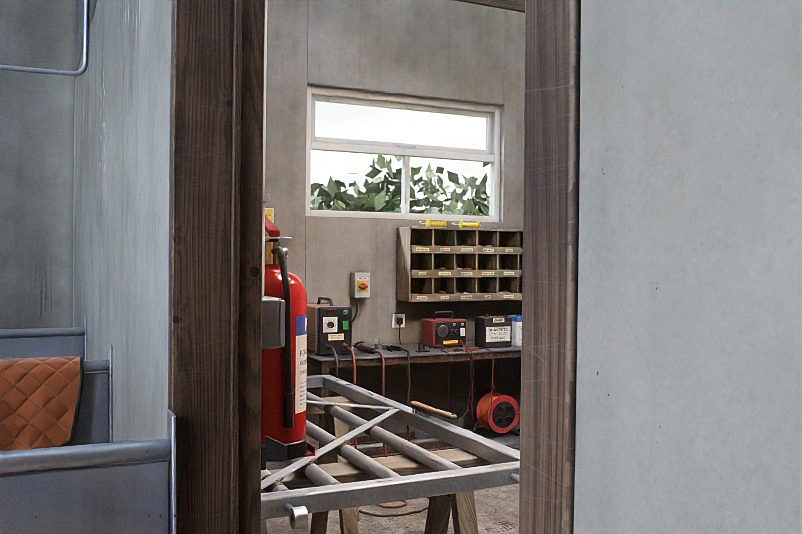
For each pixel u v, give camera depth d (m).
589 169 0.342
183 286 1.305
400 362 4.423
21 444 2.108
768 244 0.259
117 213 2.102
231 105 1.334
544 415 0.368
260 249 1.361
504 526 3.823
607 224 0.332
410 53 4.978
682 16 0.293
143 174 1.636
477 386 5.240
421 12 5.007
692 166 0.289
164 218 1.383
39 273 4.062
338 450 2.403
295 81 4.651
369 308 4.887
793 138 0.250
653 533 0.306
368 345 4.888
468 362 5.206
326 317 4.347
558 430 0.358
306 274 4.703
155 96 1.491
